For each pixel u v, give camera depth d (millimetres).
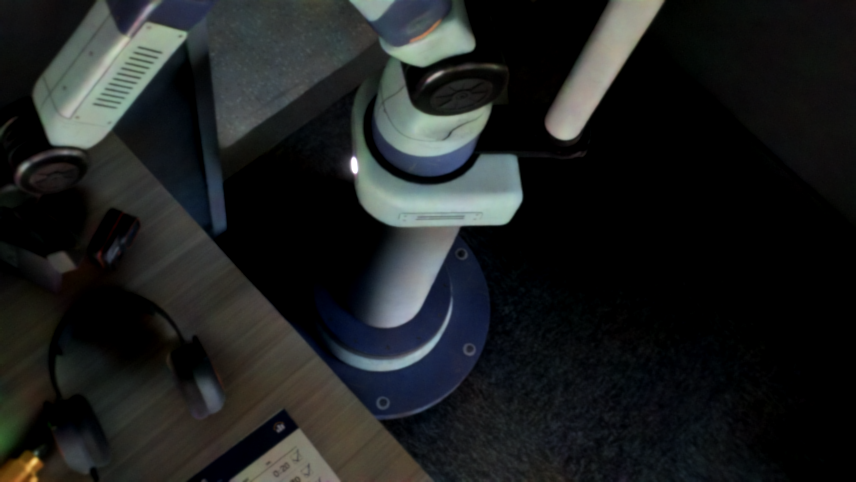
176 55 1308
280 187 2033
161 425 1075
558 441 1918
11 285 1108
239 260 1953
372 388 1848
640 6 974
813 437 2016
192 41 1295
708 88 2212
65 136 853
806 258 2188
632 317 2054
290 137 2084
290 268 1916
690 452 1956
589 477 1900
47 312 1103
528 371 1965
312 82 2148
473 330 1931
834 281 2176
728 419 1999
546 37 2309
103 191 1173
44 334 1093
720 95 2198
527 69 2263
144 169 1194
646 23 1006
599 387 1978
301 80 2146
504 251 2064
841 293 2167
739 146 2241
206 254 1164
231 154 2042
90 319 1109
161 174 1560
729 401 2016
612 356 2010
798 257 2185
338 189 2055
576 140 1253
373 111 1199
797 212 2233
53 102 837
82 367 1086
